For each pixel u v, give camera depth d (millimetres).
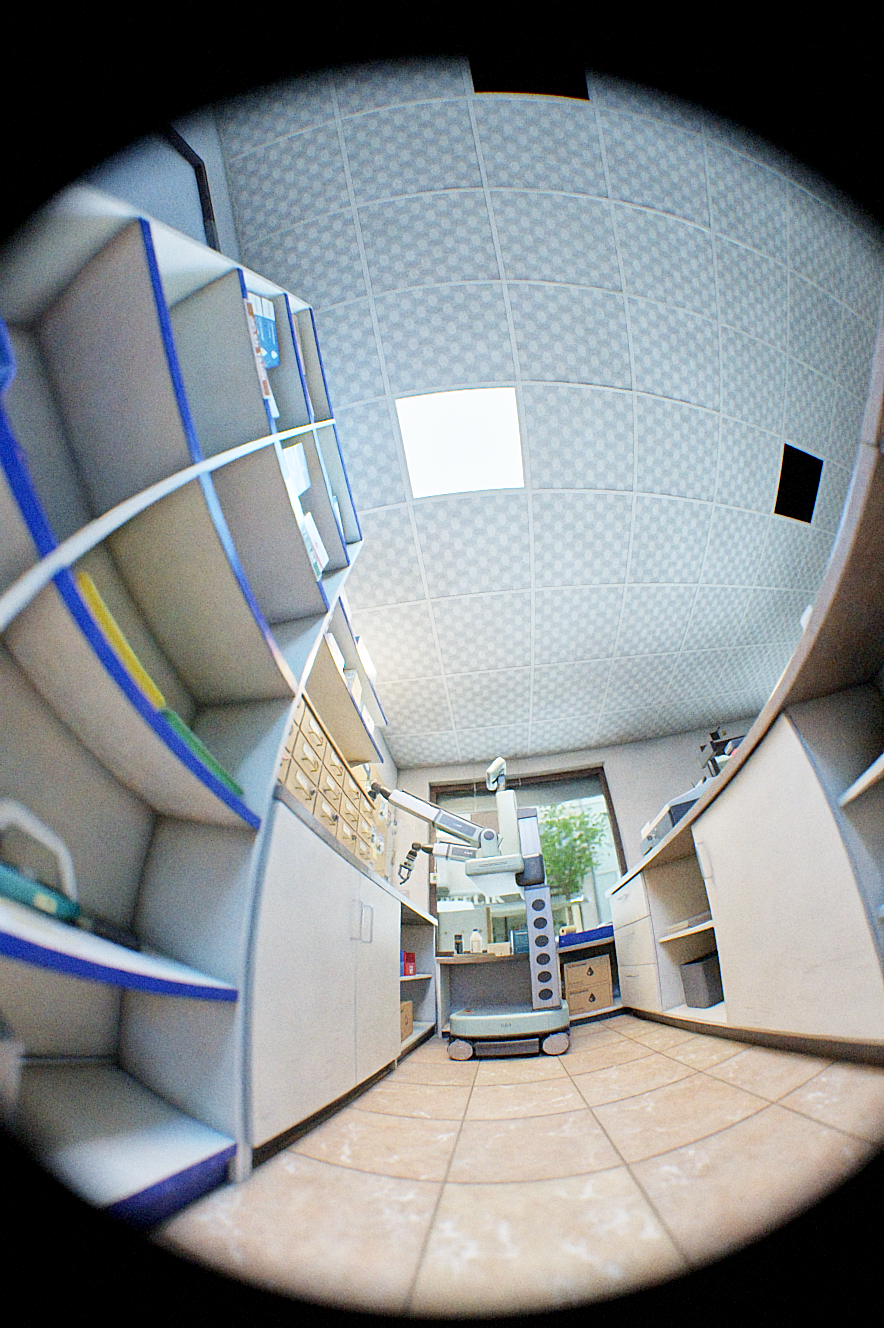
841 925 234
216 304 329
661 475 1456
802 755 467
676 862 1372
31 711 289
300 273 630
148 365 239
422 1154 227
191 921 438
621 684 2600
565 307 837
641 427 1274
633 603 2079
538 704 2730
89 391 214
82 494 359
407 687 2571
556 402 1243
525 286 771
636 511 1637
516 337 997
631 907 1436
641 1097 326
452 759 3220
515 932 2018
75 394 201
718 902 714
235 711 836
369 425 1332
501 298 834
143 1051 192
